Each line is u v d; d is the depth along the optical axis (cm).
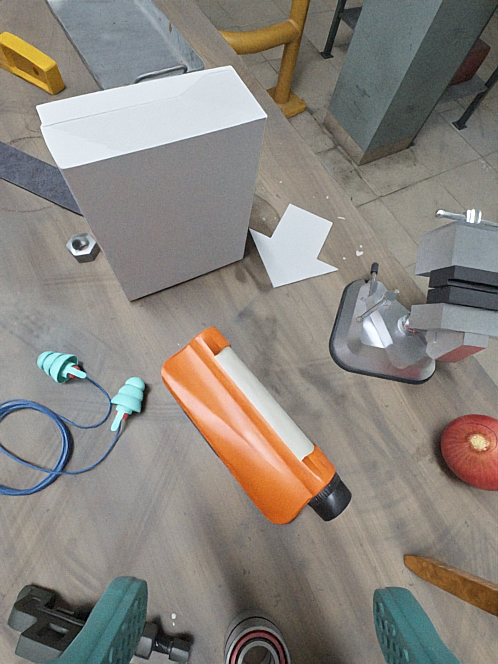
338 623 28.3
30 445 31.0
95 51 54.0
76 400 33.0
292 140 51.3
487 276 24.5
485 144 193.9
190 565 28.8
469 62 162.2
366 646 27.9
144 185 24.1
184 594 27.9
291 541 30.3
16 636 25.4
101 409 32.9
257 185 46.9
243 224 34.7
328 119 179.7
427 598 29.8
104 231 26.2
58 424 30.8
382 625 9.4
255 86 55.4
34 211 41.0
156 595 27.7
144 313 37.4
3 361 33.7
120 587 9.7
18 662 24.6
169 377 30.7
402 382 37.6
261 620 26.1
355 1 244.5
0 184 42.1
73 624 23.5
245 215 33.4
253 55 202.6
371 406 36.2
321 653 27.4
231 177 27.7
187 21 60.7
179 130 22.6
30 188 41.8
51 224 40.6
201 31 59.9
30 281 37.4
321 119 186.2
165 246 31.5
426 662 7.3
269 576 29.1
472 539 32.1
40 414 32.1
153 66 54.0
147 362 35.3
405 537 31.5
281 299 40.1
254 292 40.1
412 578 30.3
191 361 31.6
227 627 27.4
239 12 220.1
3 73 50.2
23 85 49.6
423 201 169.9
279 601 28.5
